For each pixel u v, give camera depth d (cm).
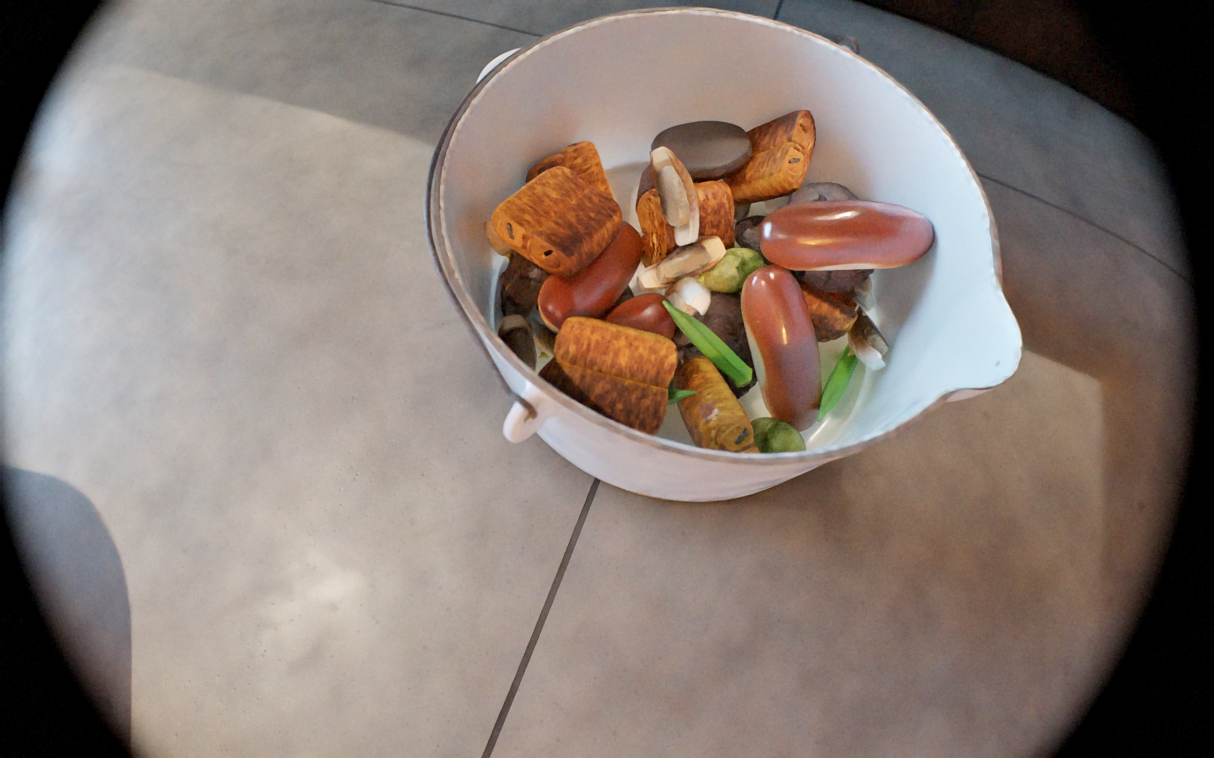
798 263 41.4
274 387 48.3
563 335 38.3
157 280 52.9
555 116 48.5
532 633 40.5
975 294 34.8
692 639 40.4
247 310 51.6
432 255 32.3
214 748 35.6
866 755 36.8
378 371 49.2
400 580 41.7
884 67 69.6
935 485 45.7
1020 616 40.9
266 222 56.1
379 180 58.7
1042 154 64.1
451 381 48.9
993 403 49.1
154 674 37.5
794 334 41.6
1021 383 50.1
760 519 44.4
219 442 45.9
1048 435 47.8
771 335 41.9
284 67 67.2
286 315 51.4
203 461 45.1
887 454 46.9
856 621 41.0
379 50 68.4
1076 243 58.0
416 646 39.7
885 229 39.8
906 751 36.8
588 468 43.1
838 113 46.5
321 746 36.4
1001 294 32.6
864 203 40.7
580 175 50.7
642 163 58.9
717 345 41.6
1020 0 64.0
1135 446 47.3
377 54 68.1
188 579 40.9
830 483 45.7
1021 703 37.9
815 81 45.8
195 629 39.3
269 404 47.6
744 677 39.3
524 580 42.0
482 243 46.4
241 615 40.0
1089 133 67.0
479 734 37.3
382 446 46.2
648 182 51.8
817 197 45.2
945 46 72.9
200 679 37.7
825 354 50.4
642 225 47.7
